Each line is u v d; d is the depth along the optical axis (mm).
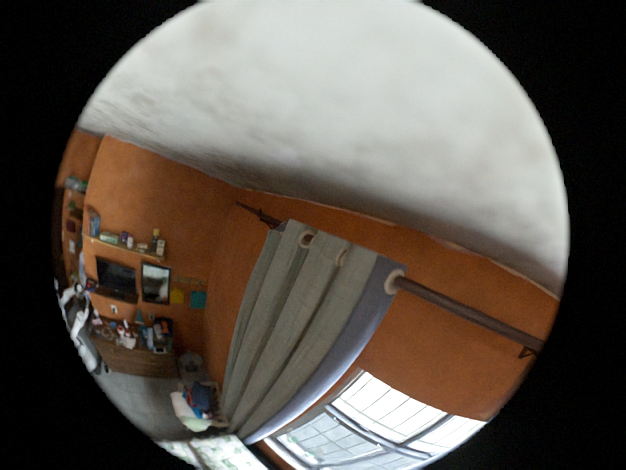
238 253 1083
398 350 317
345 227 551
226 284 1135
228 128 223
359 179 267
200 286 1475
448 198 160
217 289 1274
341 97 99
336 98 103
